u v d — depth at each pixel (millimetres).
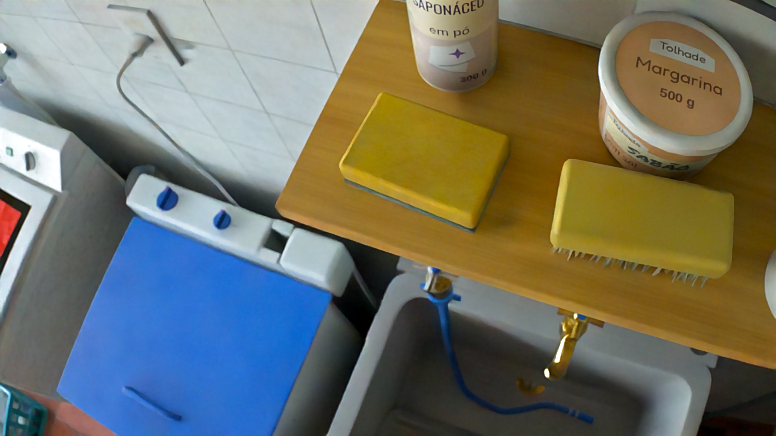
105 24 774
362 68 484
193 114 970
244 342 1057
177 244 1161
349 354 1309
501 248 404
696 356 905
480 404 1207
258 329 1064
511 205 415
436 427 1185
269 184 1159
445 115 420
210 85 836
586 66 454
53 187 1181
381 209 429
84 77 1014
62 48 921
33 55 1013
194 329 1081
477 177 396
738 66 353
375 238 421
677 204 349
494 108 450
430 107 459
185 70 821
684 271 347
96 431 1882
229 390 1023
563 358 726
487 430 1194
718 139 334
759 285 359
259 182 1173
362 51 491
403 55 483
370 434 1104
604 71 366
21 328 1122
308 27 608
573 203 360
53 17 814
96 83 1018
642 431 1083
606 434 1144
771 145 401
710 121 341
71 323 1296
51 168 1163
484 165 399
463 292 1022
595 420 1162
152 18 704
